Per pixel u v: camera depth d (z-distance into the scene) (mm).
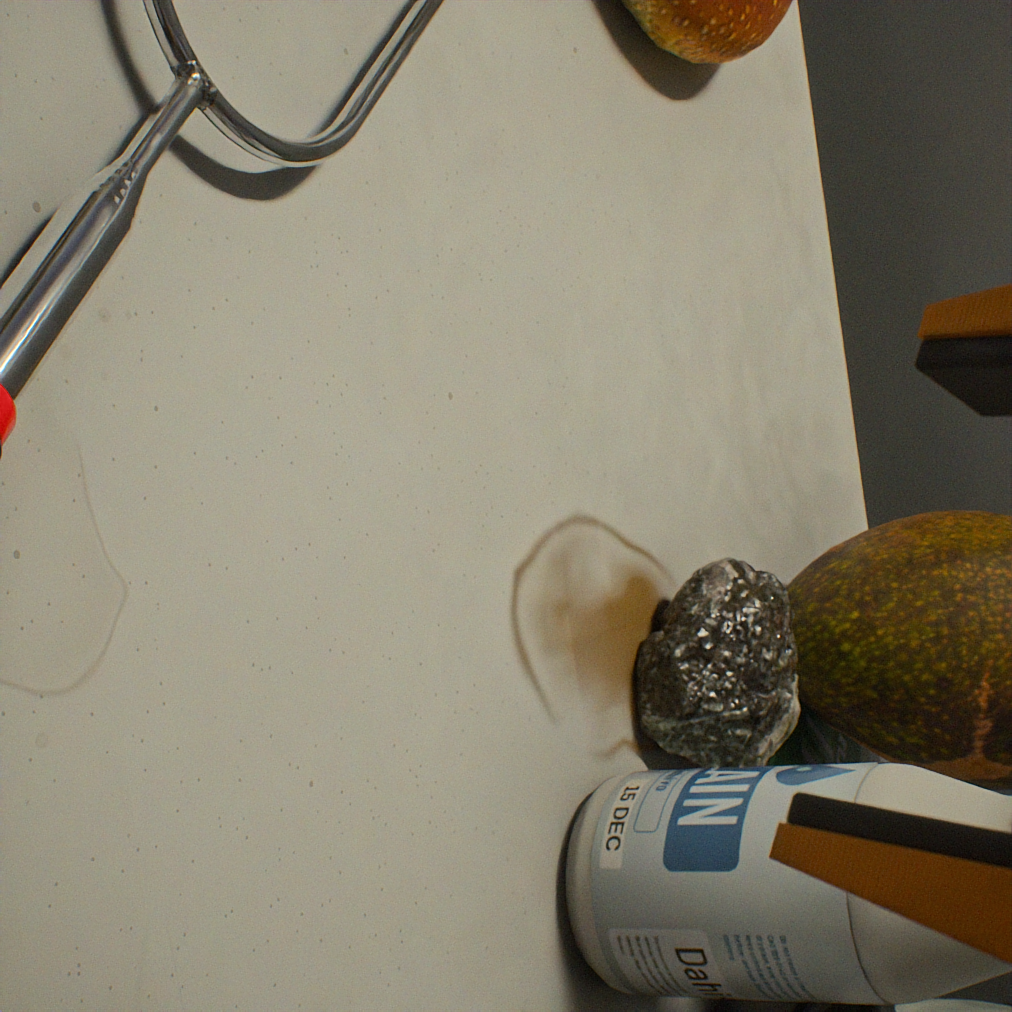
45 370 278
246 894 303
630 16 460
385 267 357
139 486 292
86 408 284
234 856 301
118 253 276
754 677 418
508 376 391
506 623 379
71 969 269
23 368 255
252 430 317
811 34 621
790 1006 425
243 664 308
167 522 297
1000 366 107
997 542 468
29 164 280
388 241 359
